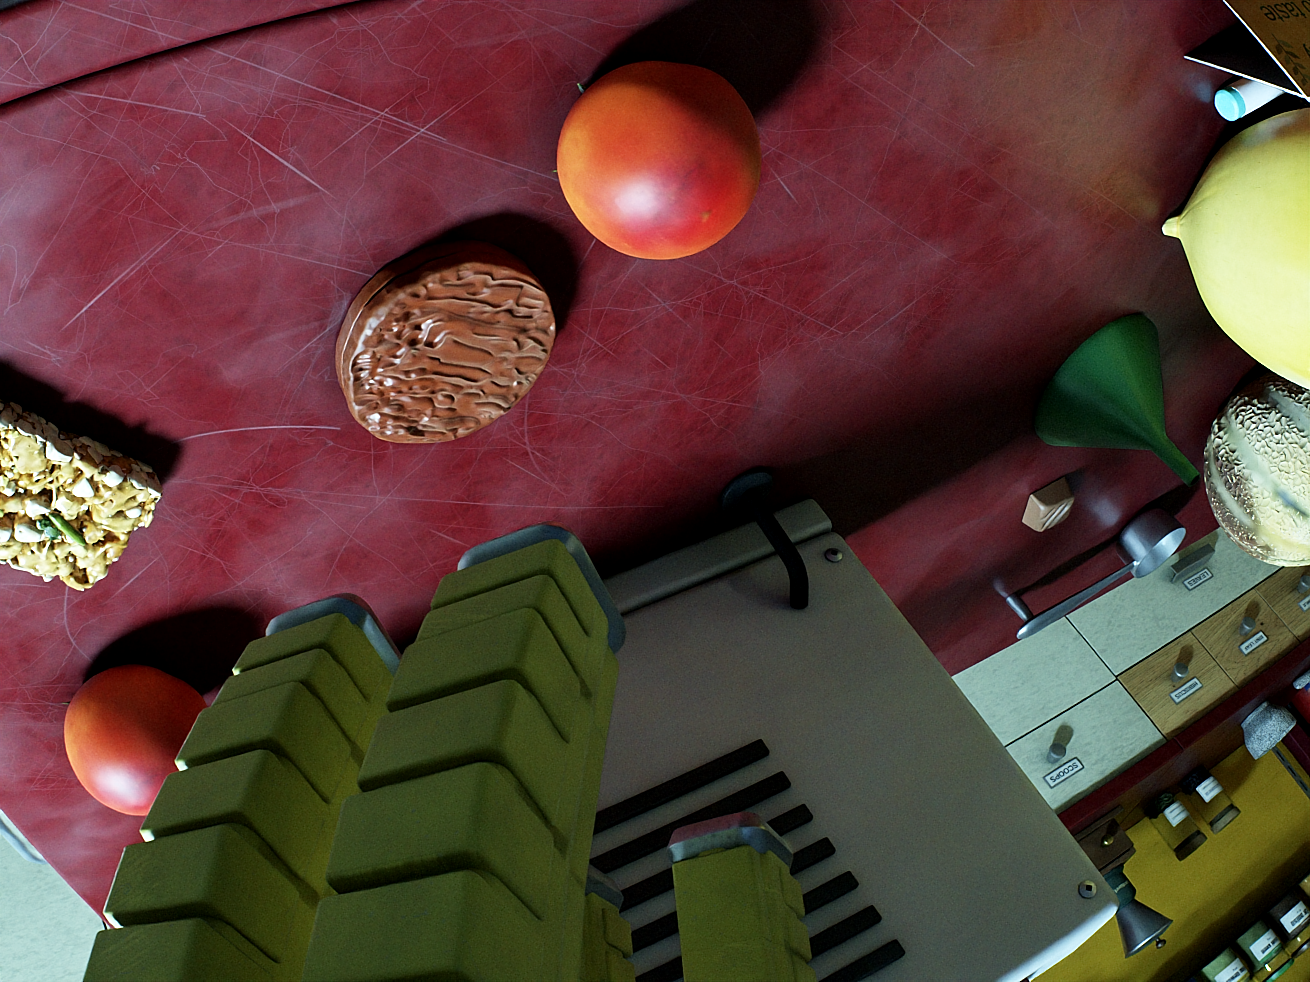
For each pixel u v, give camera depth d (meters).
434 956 0.081
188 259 0.290
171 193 0.274
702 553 0.506
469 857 0.089
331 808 0.122
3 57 0.222
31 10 0.219
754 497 0.496
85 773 0.355
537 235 0.347
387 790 0.098
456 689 0.111
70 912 1.566
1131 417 0.568
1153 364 0.574
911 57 0.368
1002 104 0.407
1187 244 0.503
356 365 0.330
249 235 0.295
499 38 0.291
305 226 0.303
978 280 0.480
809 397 0.479
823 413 0.492
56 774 0.406
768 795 0.425
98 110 0.246
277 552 0.386
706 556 0.505
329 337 0.334
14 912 1.545
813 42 0.344
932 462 0.572
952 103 0.394
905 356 0.493
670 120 0.291
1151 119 0.460
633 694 0.456
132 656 0.384
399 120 0.295
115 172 0.261
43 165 0.248
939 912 0.398
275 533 0.379
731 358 0.435
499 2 0.283
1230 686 2.007
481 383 0.357
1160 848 2.221
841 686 0.464
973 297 0.487
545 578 0.124
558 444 0.421
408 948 0.082
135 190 0.267
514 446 0.410
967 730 0.452
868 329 0.466
